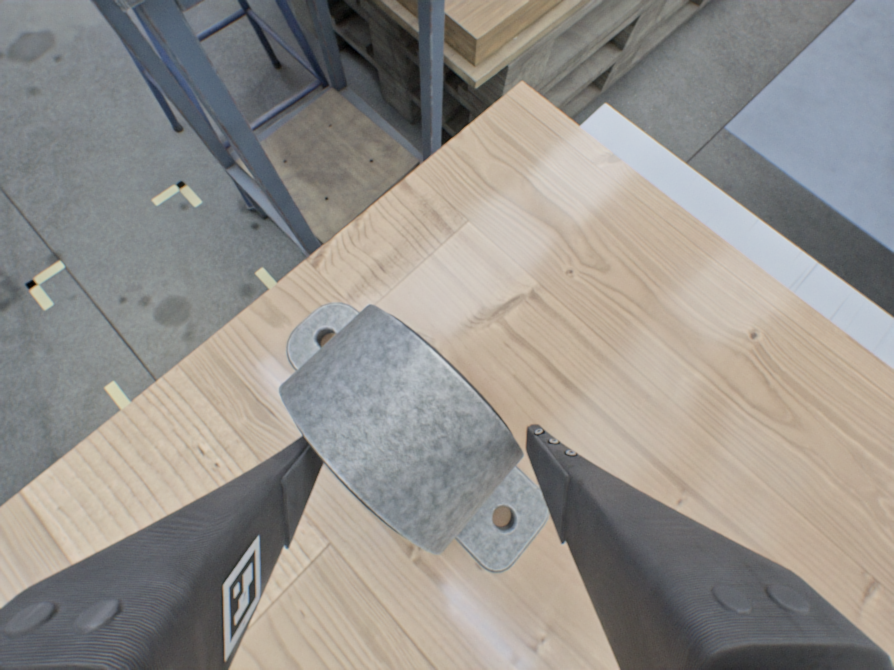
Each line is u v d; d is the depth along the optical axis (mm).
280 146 915
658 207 243
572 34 942
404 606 181
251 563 78
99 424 964
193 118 779
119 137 1182
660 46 1351
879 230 1184
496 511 193
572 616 183
